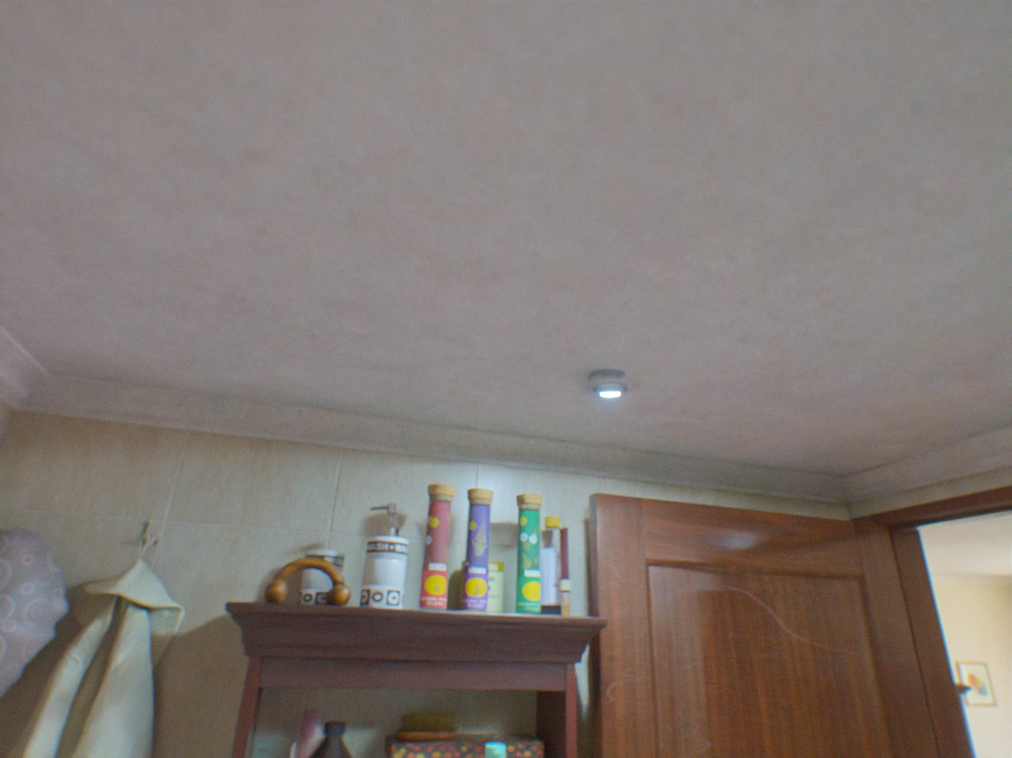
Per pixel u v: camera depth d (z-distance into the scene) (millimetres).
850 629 1354
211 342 964
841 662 1314
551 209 641
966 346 899
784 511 1563
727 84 492
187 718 1027
